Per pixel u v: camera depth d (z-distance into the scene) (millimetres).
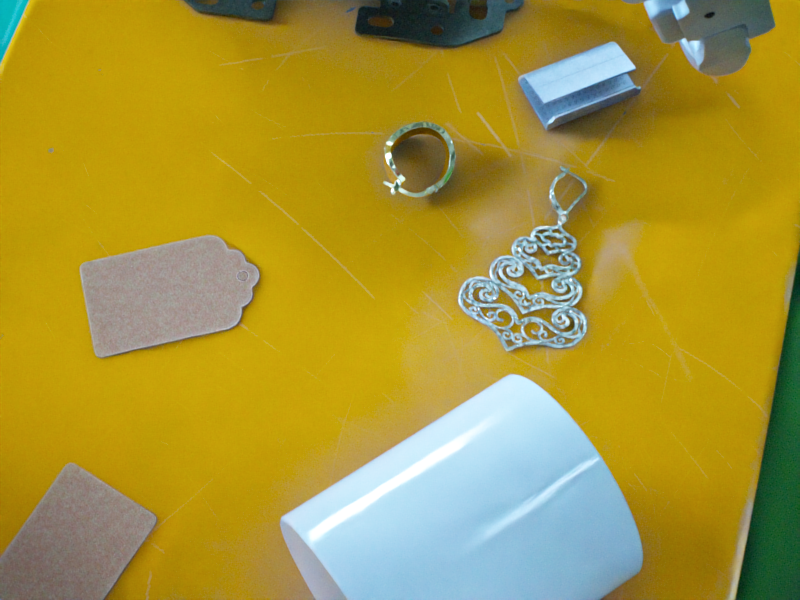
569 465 372
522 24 495
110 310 451
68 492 428
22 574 418
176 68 486
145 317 450
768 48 494
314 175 471
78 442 435
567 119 479
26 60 487
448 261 460
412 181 471
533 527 368
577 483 371
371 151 475
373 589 359
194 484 430
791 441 502
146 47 489
